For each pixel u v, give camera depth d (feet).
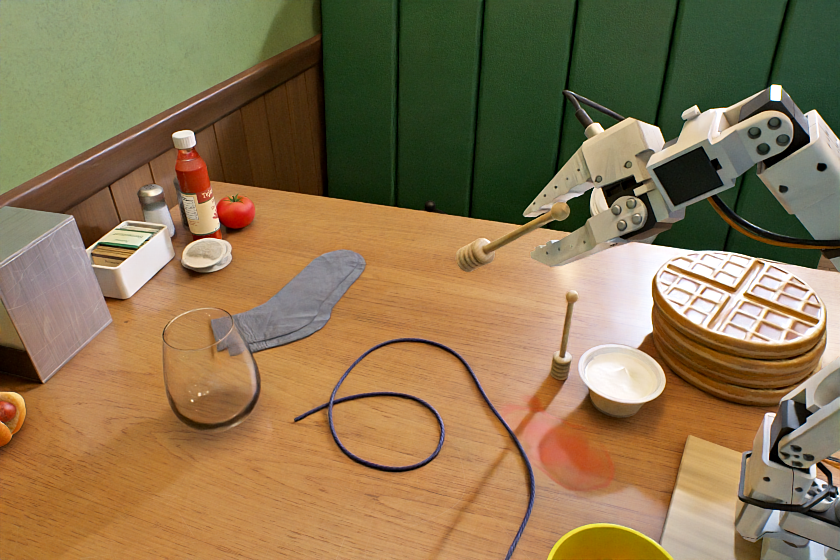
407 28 4.297
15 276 1.961
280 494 1.743
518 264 2.728
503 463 1.820
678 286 2.144
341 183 5.003
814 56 3.565
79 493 1.750
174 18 3.152
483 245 1.501
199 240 2.784
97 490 1.758
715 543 1.549
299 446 1.889
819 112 3.679
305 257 2.812
